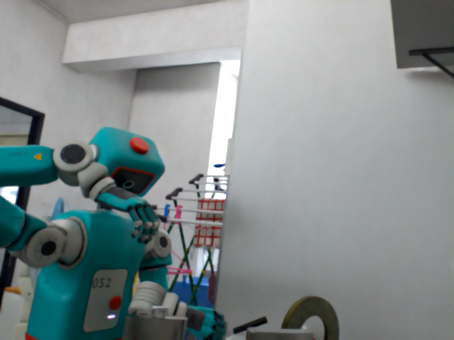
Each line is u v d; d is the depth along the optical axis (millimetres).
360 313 988
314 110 1141
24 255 722
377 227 1012
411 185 1001
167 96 4567
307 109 1150
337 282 1024
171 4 3340
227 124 4555
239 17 3114
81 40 3765
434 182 982
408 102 1044
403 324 947
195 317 762
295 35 1213
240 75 1293
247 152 1198
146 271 961
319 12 1197
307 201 1096
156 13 3463
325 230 1062
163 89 4610
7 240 692
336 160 1087
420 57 947
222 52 3205
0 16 3249
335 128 1106
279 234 1109
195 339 2351
